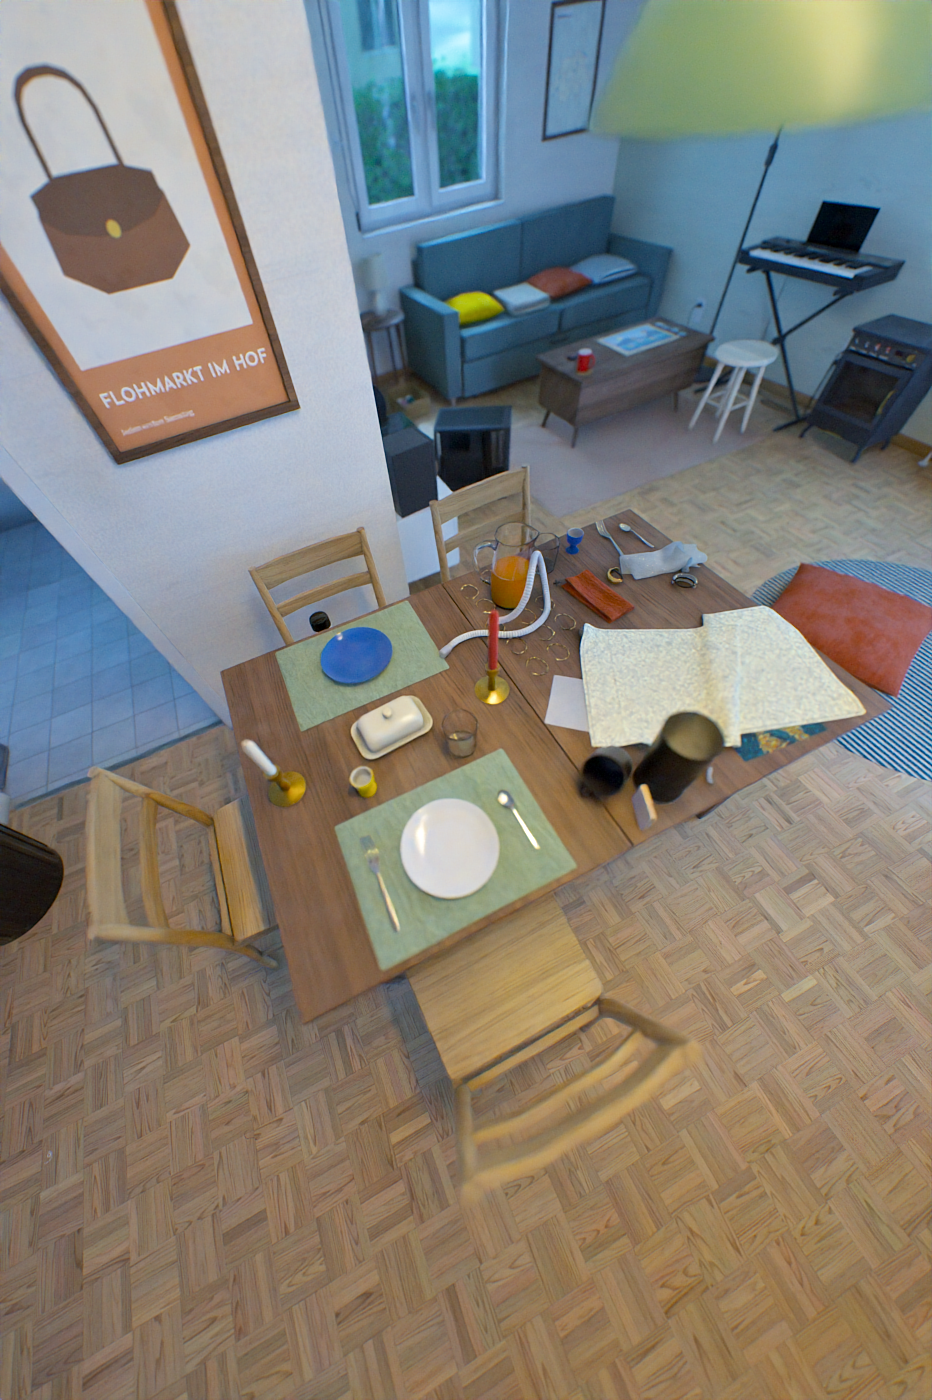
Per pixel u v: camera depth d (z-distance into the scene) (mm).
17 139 764
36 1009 1507
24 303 897
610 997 1363
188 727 2103
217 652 1726
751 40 356
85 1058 1415
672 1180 1139
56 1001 1514
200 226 919
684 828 1617
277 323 1090
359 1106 1282
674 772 813
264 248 989
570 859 878
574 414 2906
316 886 902
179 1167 1249
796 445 2856
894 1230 1058
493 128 3249
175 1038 1420
